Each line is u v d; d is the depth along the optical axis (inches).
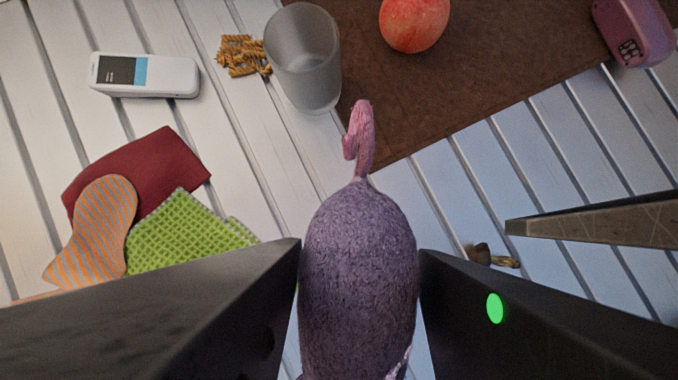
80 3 14.81
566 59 14.83
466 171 14.40
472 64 14.56
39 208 12.84
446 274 2.78
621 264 13.93
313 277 3.13
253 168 13.96
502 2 15.16
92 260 11.73
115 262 12.00
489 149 14.12
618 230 2.76
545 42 14.92
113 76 12.83
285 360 12.78
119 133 13.45
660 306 13.37
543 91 14.70
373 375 2.98
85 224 12.12
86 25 14.65
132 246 11.90
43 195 13.29
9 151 13.12
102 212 12.19
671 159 14.46
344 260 3.00
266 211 13.22
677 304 13.41
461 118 14.11
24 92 13.54
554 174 14.08
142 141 12.97
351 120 3.84
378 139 13.78
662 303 13.39
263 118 13.85
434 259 3.14
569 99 14.69
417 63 14.44
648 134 14.60
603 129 14.53
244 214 13.16
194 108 13.78
